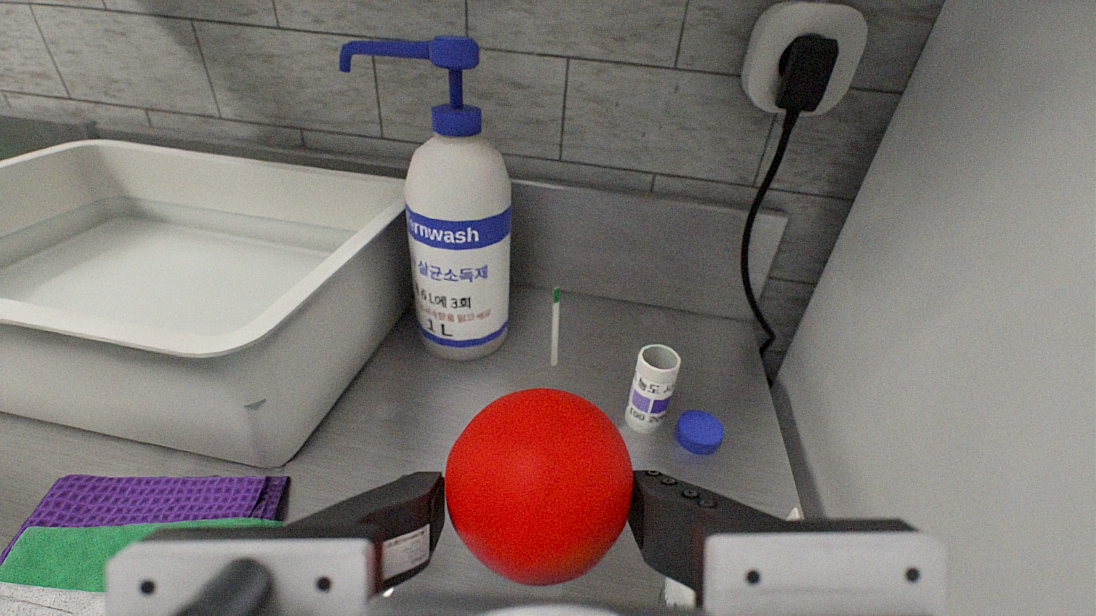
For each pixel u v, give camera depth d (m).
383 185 0.482
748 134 0.463
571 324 0.525
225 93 0.537
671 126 0.472
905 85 0.418
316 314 0.349
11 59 0.563
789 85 0.378
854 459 0.379
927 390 0.310
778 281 0.540
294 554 0.081
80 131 0.576
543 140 0.502
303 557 0.081
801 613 0.085
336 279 0.367
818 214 0.491
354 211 0.503
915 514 0.302
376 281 0.435
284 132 0.550
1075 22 0.244
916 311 0.333
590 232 0.527
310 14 0.475
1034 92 0.264
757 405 0.442
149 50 0.526
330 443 0.374
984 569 0.247
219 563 0.081
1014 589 0.229
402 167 0.526
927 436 0.303
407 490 0.138
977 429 0.265
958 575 0.263
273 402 0.320
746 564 0.084
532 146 0.508
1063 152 0.240
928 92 0.360
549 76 0.467
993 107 0.292
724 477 0.374
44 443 0.356
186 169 0.514
